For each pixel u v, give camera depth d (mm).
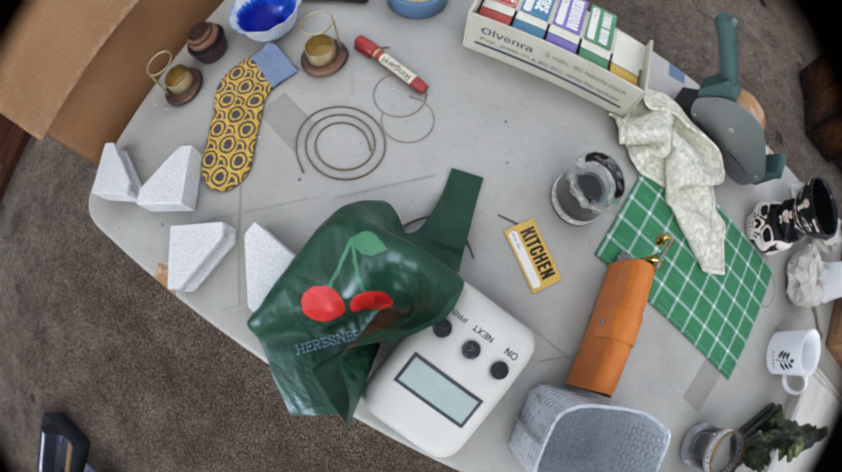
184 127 578
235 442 1191
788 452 341
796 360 421
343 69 590
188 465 1174
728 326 515
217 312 530
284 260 495
